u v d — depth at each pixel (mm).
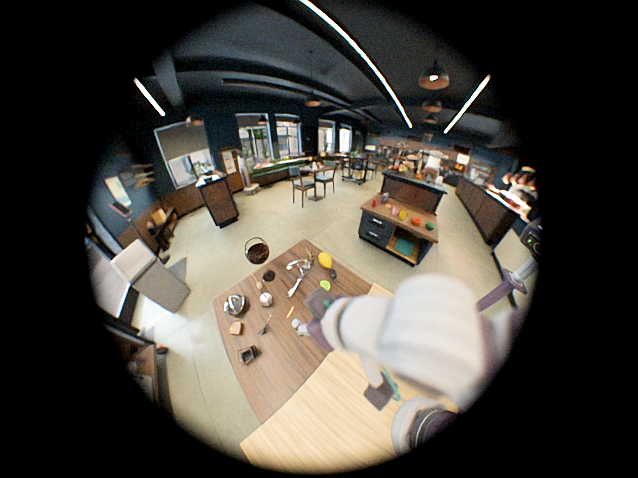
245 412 403
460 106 1543
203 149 2651
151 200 1800
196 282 1226
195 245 1804
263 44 957
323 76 2105
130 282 477
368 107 3496
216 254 1638
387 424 124
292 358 289
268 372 252
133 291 811
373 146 8372
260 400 189
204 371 552
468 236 1676
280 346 315
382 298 68
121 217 832
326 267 546
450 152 4737
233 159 3337
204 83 1410
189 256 1583
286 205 2852
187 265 1432
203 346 704
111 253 617
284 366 269
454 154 4604
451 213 2461
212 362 624
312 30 747
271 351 301
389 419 132
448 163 5103
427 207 1376
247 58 1178
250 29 640
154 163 1768
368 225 1554
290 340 332
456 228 1917
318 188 3748
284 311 410
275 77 1840
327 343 92
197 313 929
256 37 795
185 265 1429
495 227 1203
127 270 480
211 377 533
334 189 3640
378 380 68
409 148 6560
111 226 628
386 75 1709
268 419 150
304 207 2725
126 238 865
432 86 706
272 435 120
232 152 3271
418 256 1269
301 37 923
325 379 236
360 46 830
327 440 115
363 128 7885
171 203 2470
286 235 1962
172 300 861
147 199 1639
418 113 3433
